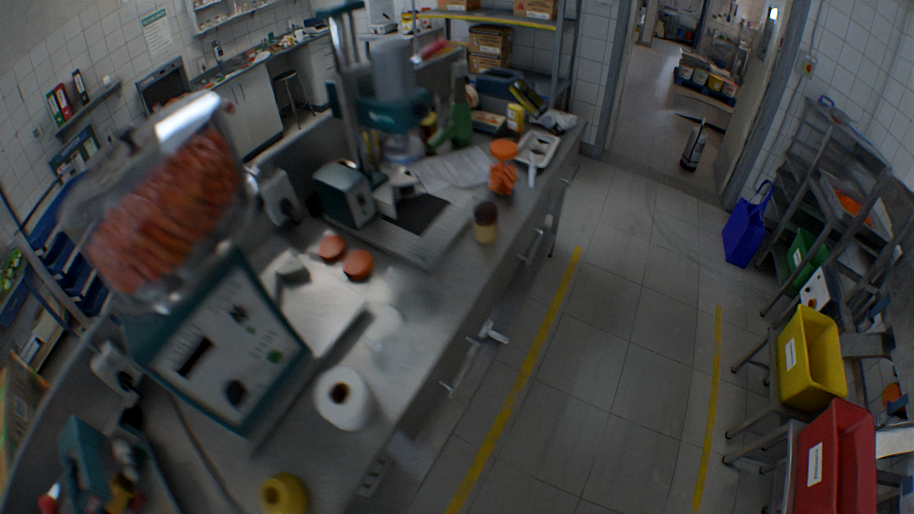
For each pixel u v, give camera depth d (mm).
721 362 1446
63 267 661
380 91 626
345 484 445
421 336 660
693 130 2514
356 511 865
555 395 1393
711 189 2556
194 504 340
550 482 1126
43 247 513
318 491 428
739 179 2123
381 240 815
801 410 851
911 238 513
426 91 680
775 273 1870
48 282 583
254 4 2361
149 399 455
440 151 1152
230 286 373
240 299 394
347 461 475
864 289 1049
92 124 1260
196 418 465
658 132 3256
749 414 1220
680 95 4263
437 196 938
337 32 615
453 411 1155
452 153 1141
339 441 498
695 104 3999
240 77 2304
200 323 331
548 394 1397
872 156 1131
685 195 2463
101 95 1174
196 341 328
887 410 440
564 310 1713
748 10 4745
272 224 853
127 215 284
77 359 294
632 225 2181
